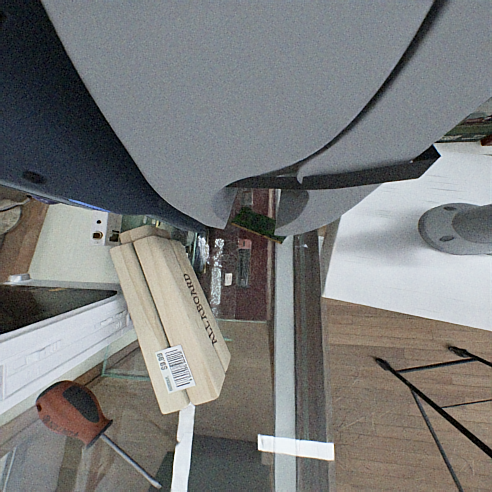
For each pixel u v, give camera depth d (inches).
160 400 3.78
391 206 8.75
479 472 31.06
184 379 3.81
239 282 27.77
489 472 30.94
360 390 35.29
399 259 8.17
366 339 37.16
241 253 28.51
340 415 34.68
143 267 4.50
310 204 1.98
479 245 7.25
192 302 4.76
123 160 2.55
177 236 21.50
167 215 3.93
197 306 4.88
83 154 2.05
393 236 8.43
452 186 8.70
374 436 33.49
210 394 3.72
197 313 4.70
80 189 2.14
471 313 7.44
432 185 8.80
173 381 3.82
